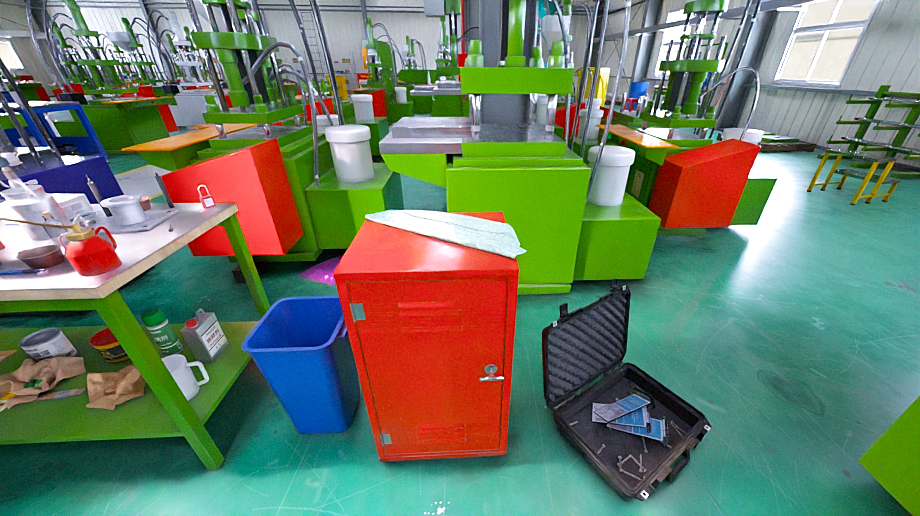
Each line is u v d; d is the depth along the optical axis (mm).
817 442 1355
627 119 4132
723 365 1703
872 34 5508
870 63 5543
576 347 1393
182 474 1232
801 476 1241
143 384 1278
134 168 4839
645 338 1869
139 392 1271
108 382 1240
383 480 1219
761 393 1557
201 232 1176
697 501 1167
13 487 1190
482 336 958
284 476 1228
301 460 1279
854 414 1466
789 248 2820
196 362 1231
